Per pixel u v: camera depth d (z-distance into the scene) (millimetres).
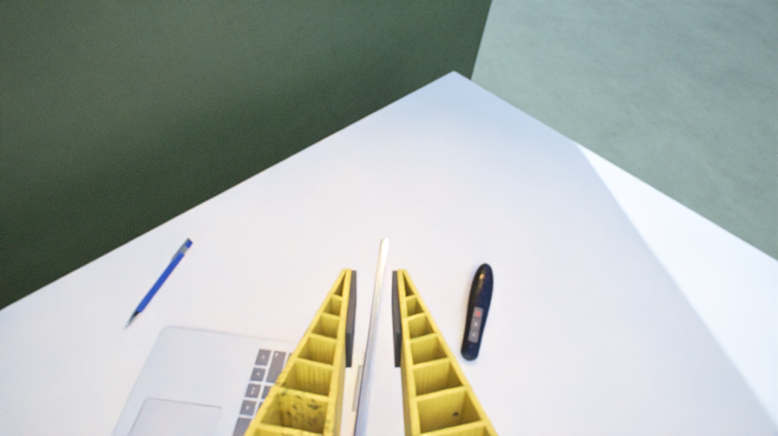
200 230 613
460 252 631
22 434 430
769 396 531
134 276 556
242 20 647
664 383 530
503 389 506
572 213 705
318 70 820
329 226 640
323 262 597
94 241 699
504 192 722
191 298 543
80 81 541
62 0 478
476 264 620
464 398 96
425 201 691
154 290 538
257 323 530
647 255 662
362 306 559
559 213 702
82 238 680
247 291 557
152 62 590
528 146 809
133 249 582
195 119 694
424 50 1024
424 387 104
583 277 623
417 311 129
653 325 582
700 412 510
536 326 564
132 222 729
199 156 745
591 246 663
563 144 823
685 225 712
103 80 560
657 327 580
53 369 473
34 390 457
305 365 101
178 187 753
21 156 545
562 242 662
